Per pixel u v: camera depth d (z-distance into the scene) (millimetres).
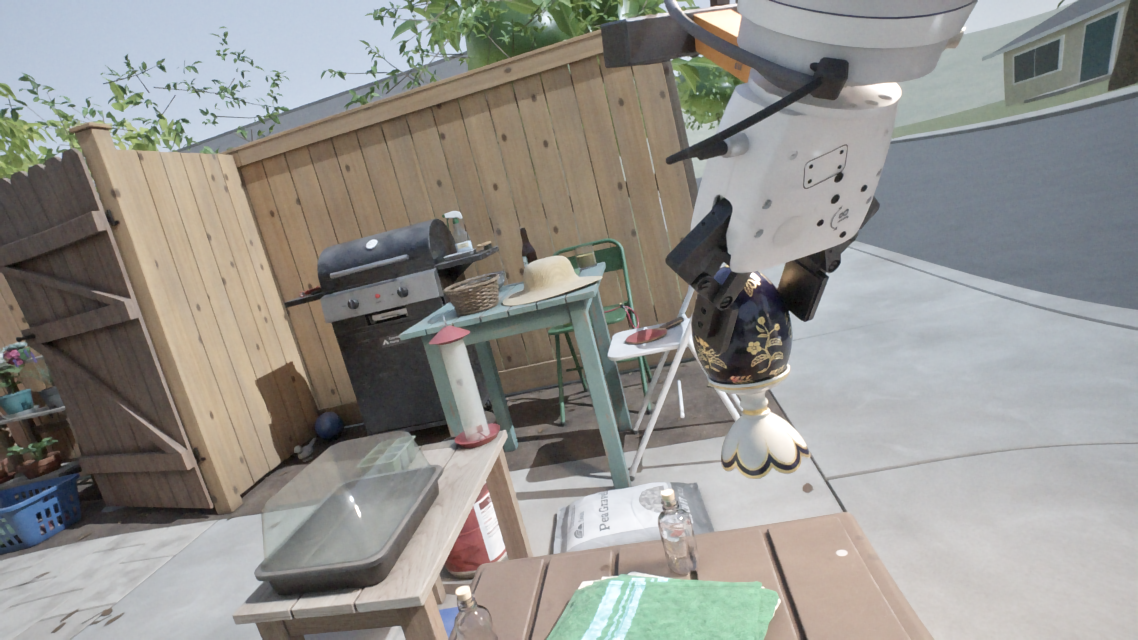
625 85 3129
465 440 1647
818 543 721
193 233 3090
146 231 2788
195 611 2060
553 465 2494
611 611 657
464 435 1688
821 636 582
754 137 308
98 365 2969
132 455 2993
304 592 1102
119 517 3247
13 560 3057
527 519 2118
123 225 2657
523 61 3166
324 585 1087
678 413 2694
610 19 3960
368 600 1034
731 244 342
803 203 329
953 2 248
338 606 1045
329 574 1076
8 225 2948
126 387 2912
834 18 252
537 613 732
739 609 609
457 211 3416
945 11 250
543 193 3316
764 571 699
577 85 3167
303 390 3714
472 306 2083
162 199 2926
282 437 3427
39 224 2848
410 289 2901
